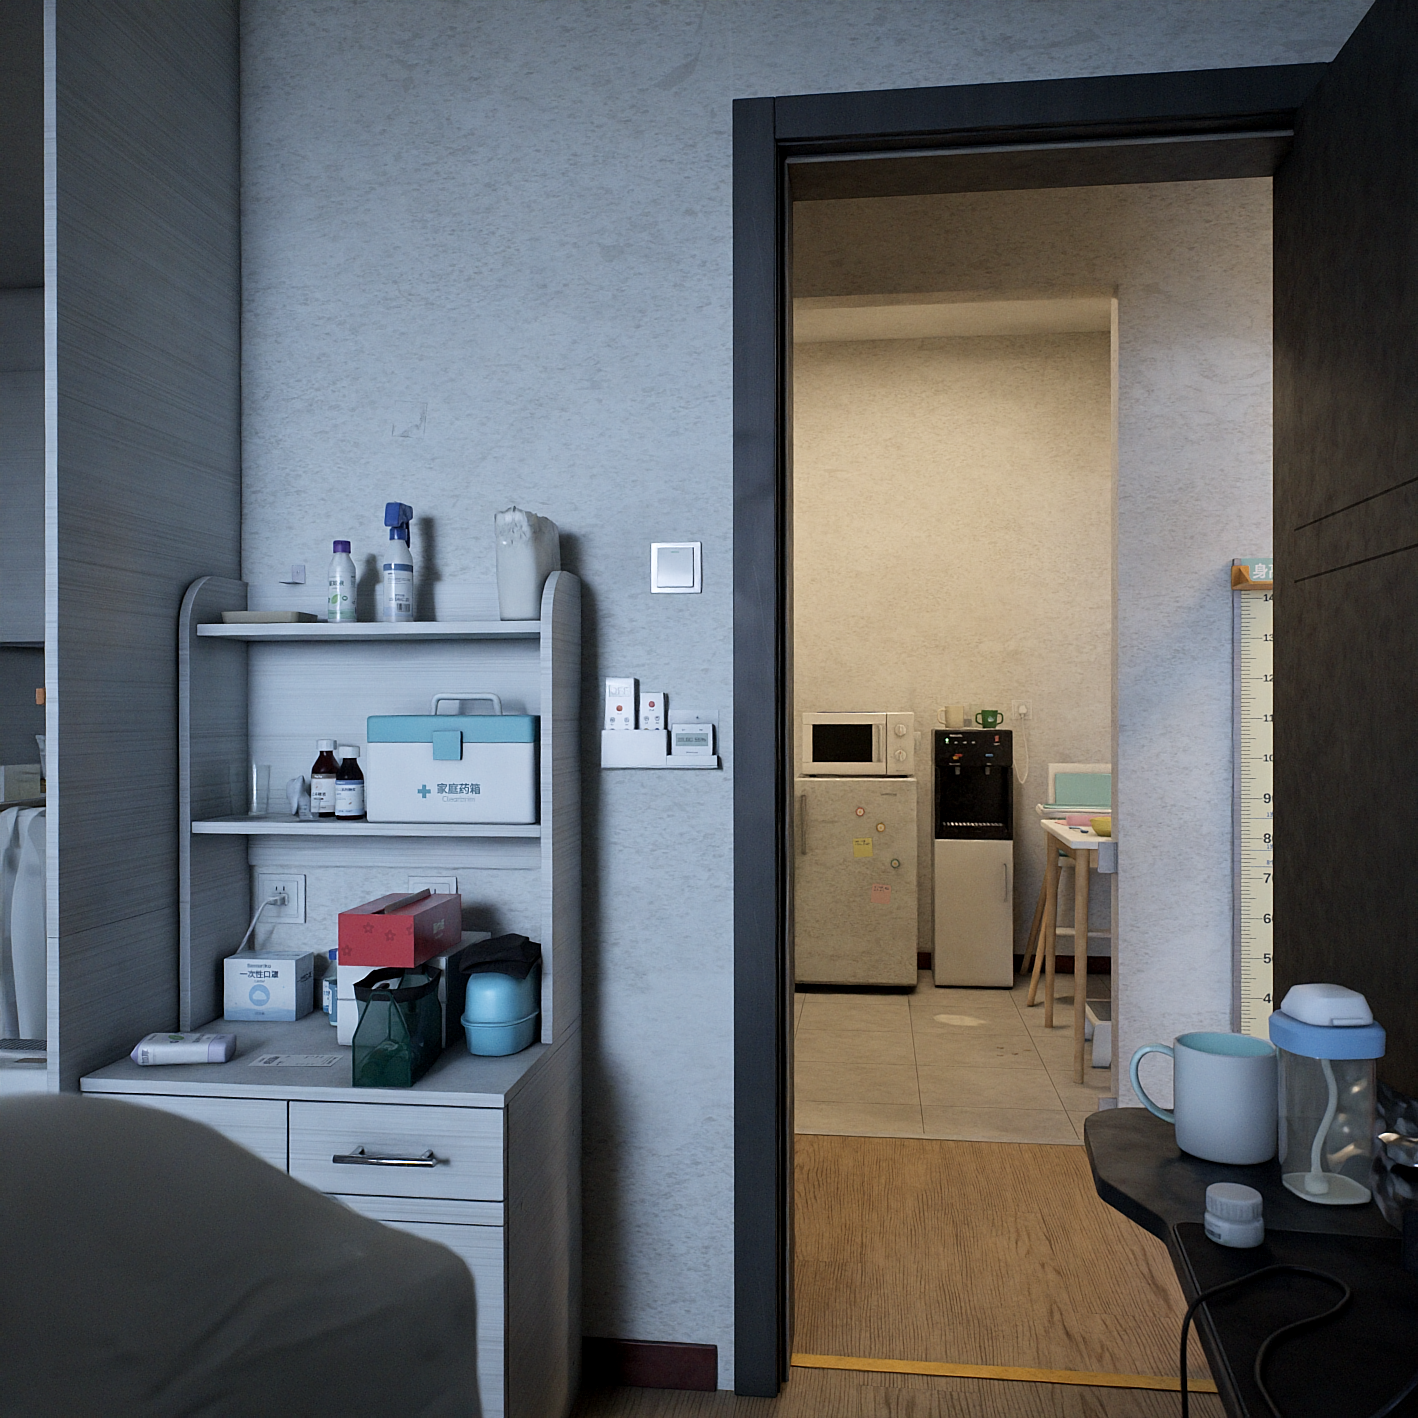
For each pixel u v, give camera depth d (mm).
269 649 2137
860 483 5407
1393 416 1566
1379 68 1608
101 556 1771
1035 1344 2209
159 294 1916
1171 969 3150
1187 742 3143
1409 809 1520
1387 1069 1586
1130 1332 2251
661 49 2070
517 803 1904
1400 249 1544
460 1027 1917
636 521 2078
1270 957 3113
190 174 2003
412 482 2126
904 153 2056
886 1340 2223
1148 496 3153
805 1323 2285
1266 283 3116
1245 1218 861
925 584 5374
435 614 2100
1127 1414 1990
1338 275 1750
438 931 1884
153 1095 1706
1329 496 1786
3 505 4703
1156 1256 2562
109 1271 285
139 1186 305
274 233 2155
